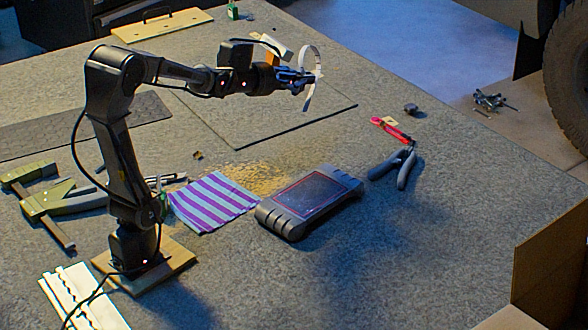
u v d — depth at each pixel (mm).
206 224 1573
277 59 1617
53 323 1345
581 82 3122
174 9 3705
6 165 1757
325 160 1784
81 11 3344
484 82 3792
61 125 1900
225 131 1878
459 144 1846
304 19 4427
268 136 1861
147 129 1893
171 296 1404
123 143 1300
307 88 2065
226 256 1498
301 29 2402
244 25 2425
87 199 1604
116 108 1253
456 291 1420
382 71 2163
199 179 1702
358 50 4087
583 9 2947
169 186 1692
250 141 1841
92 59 1259
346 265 1478
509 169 1758
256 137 1856
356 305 1388
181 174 1717
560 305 1304
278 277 1449
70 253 1502
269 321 1353
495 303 1395
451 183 1710
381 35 4249
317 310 1377
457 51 4086
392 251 1514
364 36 4237
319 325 1346
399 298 1404
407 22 4402
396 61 3980
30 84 2085
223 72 1501
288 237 1521
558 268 1229
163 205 1583
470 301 1399
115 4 3445
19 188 1655
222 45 1530
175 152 1807
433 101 2019
